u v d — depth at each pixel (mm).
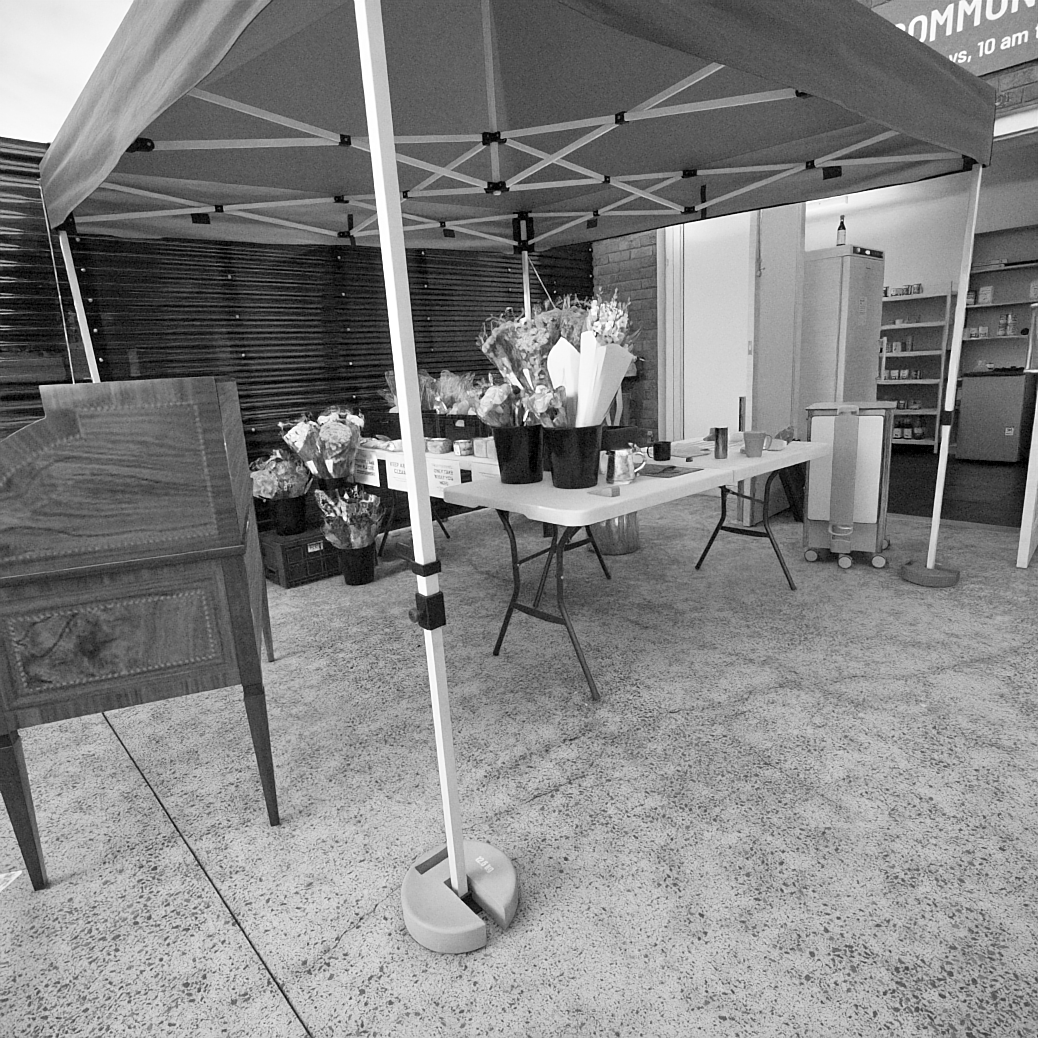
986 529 4246
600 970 1328
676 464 2846
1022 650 2583
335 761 2097
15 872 1688
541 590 3309
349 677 2672
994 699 2244
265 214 3827
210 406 1541
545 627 3068
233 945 1435
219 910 1532
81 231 3268
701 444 3418
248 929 1474
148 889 1607
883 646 2684
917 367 7496
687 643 2813
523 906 1495
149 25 1600
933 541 3345
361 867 1641
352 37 3007
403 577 3929
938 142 2439
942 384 7031
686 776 1925
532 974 1327
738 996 1258
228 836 1779
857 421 3421
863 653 2632
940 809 1731
